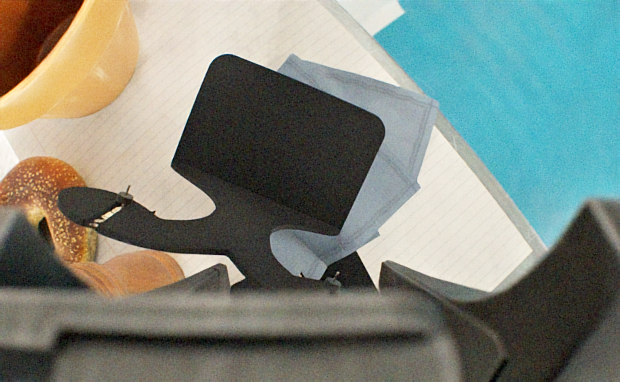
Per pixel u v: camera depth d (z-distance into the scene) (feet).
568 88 3.565
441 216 1.005
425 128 0.997
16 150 0.981
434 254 1.006
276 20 0.993
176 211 0.992
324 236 0.986
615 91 3.578
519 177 3.560
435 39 3.535
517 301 0.203
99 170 0.987
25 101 0.597
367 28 3.503
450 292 0.320
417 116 0.998
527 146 3.559
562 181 3.569
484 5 3.542
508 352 0.212
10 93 0.561
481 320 0.246
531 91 3.557
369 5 3.232
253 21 0.992
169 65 0.989
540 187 3.565
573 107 3.568
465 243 1.007
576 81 3.567
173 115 0.990
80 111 0.882
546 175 3.565
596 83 3.572
